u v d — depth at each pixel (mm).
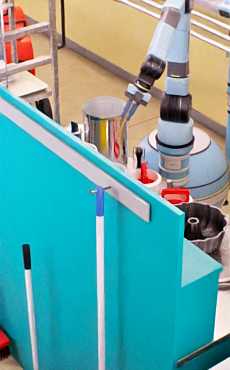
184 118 3718
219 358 2766
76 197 2775
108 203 2610
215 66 5418
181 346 2601
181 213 2311
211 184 3985
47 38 7046
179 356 2619
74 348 3205
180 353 2615
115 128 3395
